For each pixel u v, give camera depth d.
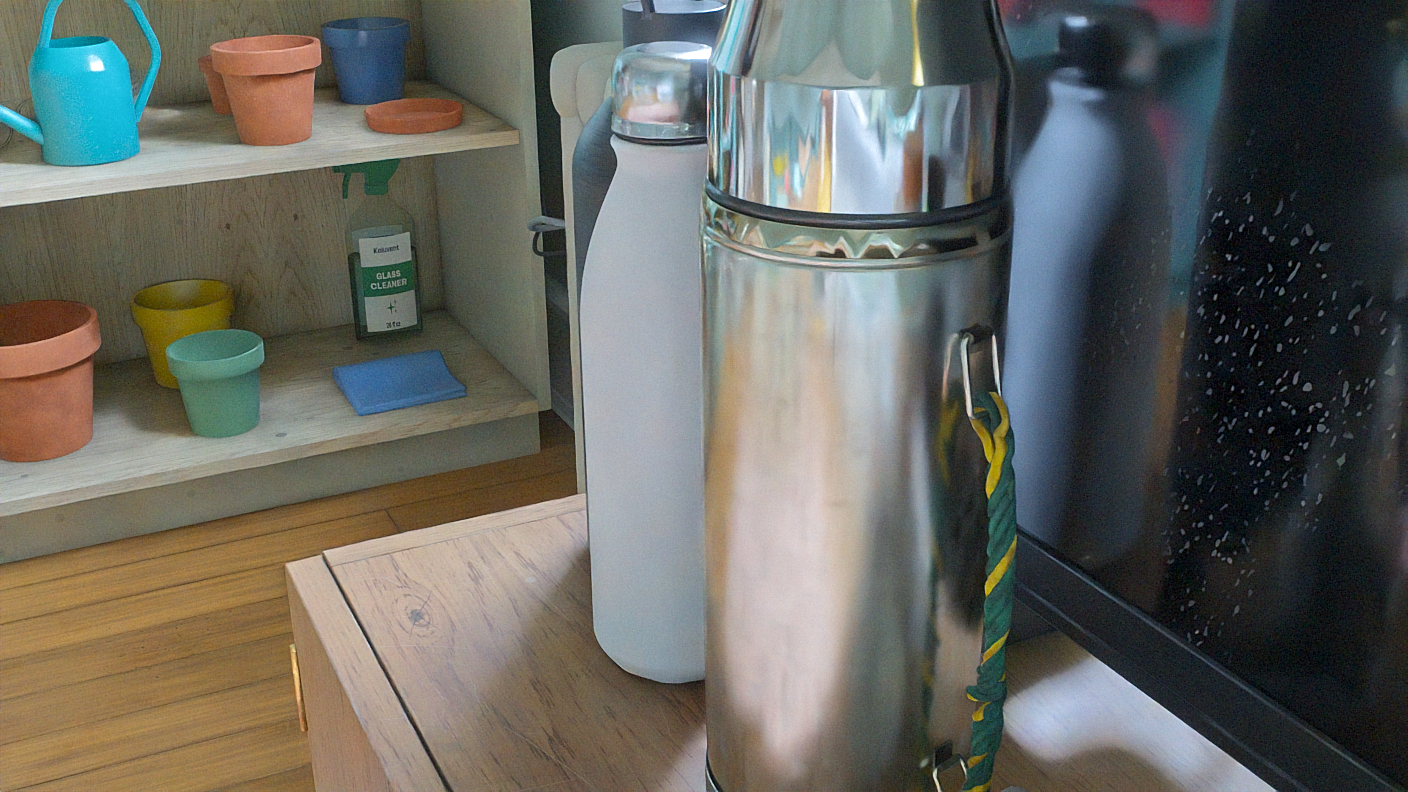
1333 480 0.431
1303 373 0.434
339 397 2.006
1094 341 0.517
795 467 0.433
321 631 0.663
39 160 1.749
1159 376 0.491
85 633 1.640
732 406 0.441
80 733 1.466
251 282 2.186
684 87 0.529
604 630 0.617
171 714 1.496
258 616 1.671
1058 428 0.545
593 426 0.583
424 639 0.652
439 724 0.594
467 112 1.964
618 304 0.552
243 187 2.133
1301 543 0.447
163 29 2.011
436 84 2.146
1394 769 0.429
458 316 2.276
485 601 0.682
